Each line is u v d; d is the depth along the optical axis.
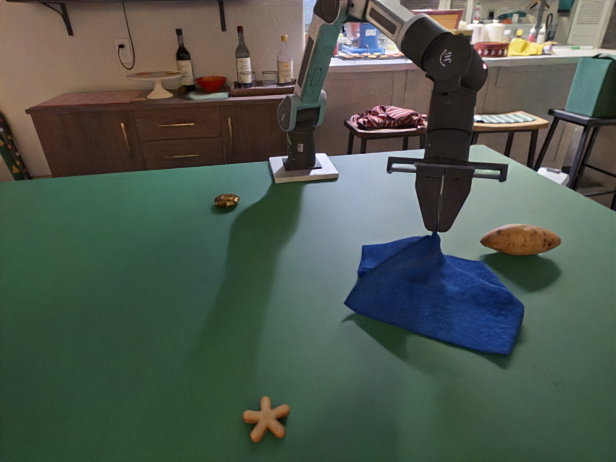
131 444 0.351
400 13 0.563
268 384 0.405
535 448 0.340
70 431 0.363
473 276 0.538
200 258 0.620
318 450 0.342
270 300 0.524
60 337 0.471
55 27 1.966
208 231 0.697
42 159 2.264
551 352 0.434
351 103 2.425
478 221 0.708
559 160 2.806
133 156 1.909
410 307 0.503
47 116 1.773
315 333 0.468
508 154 2.263
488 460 0.331
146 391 0.400
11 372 0.426
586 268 0.573
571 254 0.607
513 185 0.851
